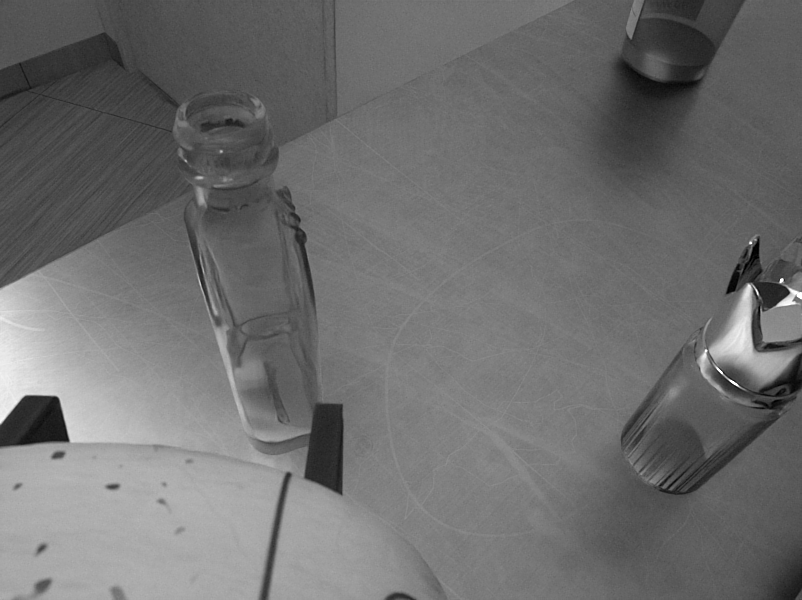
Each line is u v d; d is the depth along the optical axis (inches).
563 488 7.76
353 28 38.83
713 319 6.17
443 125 11.95
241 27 50.03
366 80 40.69
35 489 2.05
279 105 52.31
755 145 12.30
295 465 7.70
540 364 8.84
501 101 12.56
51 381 8.14
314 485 2.53
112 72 71.47
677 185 11.39
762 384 5.82
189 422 7.94
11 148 62.69
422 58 35.84
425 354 8.80
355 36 39.11
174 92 67.35
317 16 42.11
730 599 7.09
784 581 7.24
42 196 58.98
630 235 10.52
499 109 12.39
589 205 10.89
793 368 5.44
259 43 49.35
